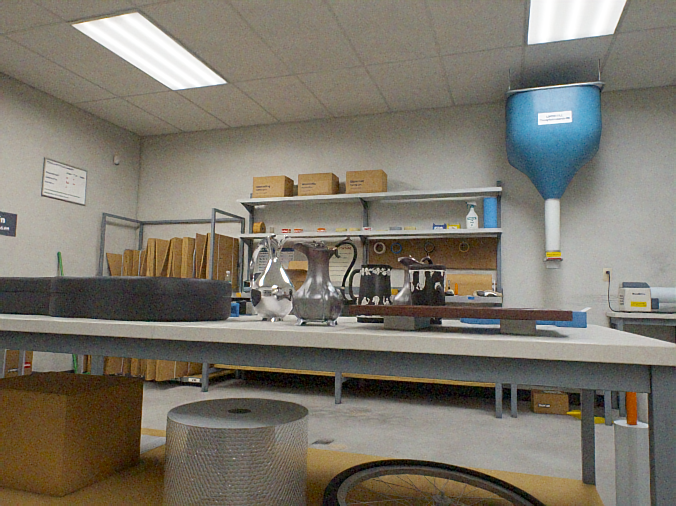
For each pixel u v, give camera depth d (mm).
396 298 1826
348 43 3787
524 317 1117
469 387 4658
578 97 3934
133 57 4056
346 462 1992
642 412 3716
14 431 1665
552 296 4513
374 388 4931
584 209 4498
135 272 5420
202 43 3833
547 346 982
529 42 3690
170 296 1418
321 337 1128
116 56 4069
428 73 4255
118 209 5730
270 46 3857
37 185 4739
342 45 3818
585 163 4228
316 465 1948
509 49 3822
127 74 4397
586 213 4489
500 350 1009
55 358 4912
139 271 5247
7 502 1535
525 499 1507
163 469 1864
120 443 1833
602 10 3267
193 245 5083
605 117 4514
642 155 4393
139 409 1930
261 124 5592
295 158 5433
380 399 4433
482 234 4684
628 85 4396
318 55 3983
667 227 4282
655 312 4185
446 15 3388
